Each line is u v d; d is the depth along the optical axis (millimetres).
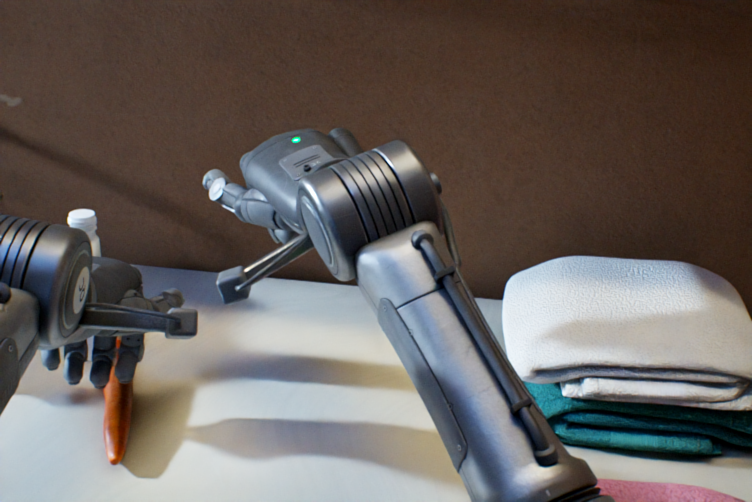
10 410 894
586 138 1064
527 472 579
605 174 1075
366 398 932
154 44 1096
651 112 1045
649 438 862
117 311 698
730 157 1049
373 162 669
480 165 1091
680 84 1031
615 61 1032
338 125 1098
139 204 1166
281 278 1173
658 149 1057
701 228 1080
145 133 1134
